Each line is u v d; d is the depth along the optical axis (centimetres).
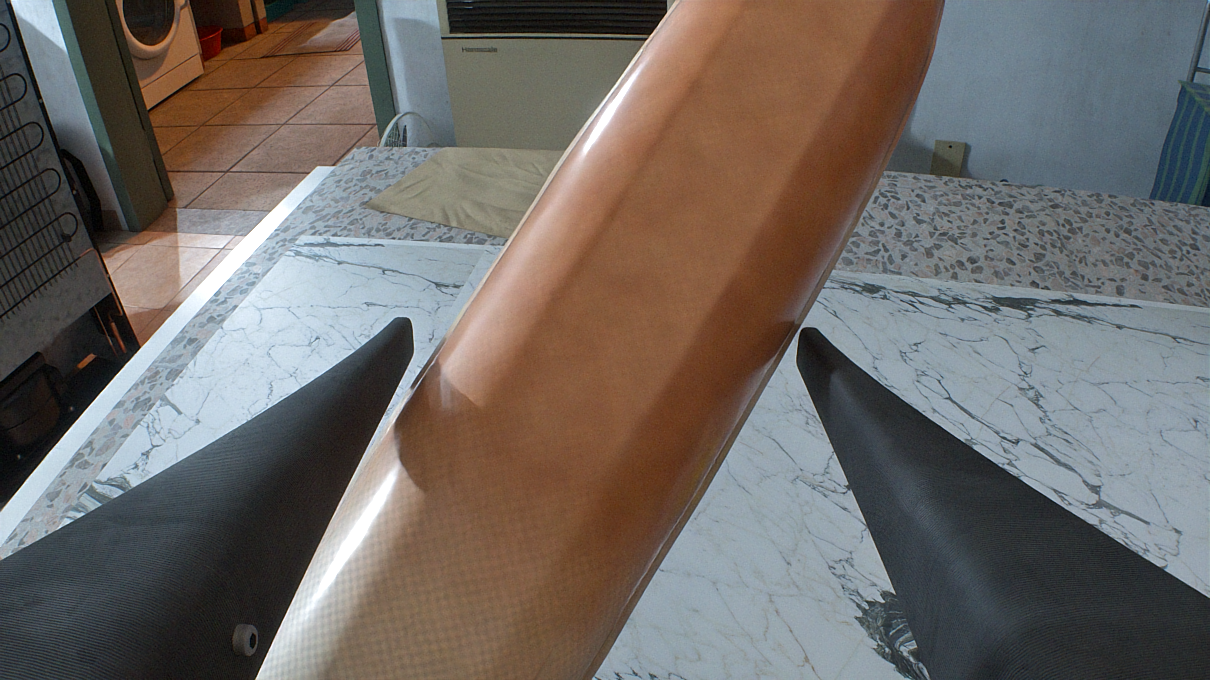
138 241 244.4
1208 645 6.5
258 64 375.9
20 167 145.1
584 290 13.9
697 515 53.3
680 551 51.1
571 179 14.9
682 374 13.7
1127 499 51.2
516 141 183.9
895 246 77.8
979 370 62.7
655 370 13.7
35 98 144.4
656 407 13.6
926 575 9.1
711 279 13.9
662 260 14.0
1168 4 144.9
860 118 14.8
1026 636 7.1
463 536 13.2
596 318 13.8
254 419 11.3
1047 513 9.0
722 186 14.2
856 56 14.6
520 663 13.1
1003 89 166.5
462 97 179.9
